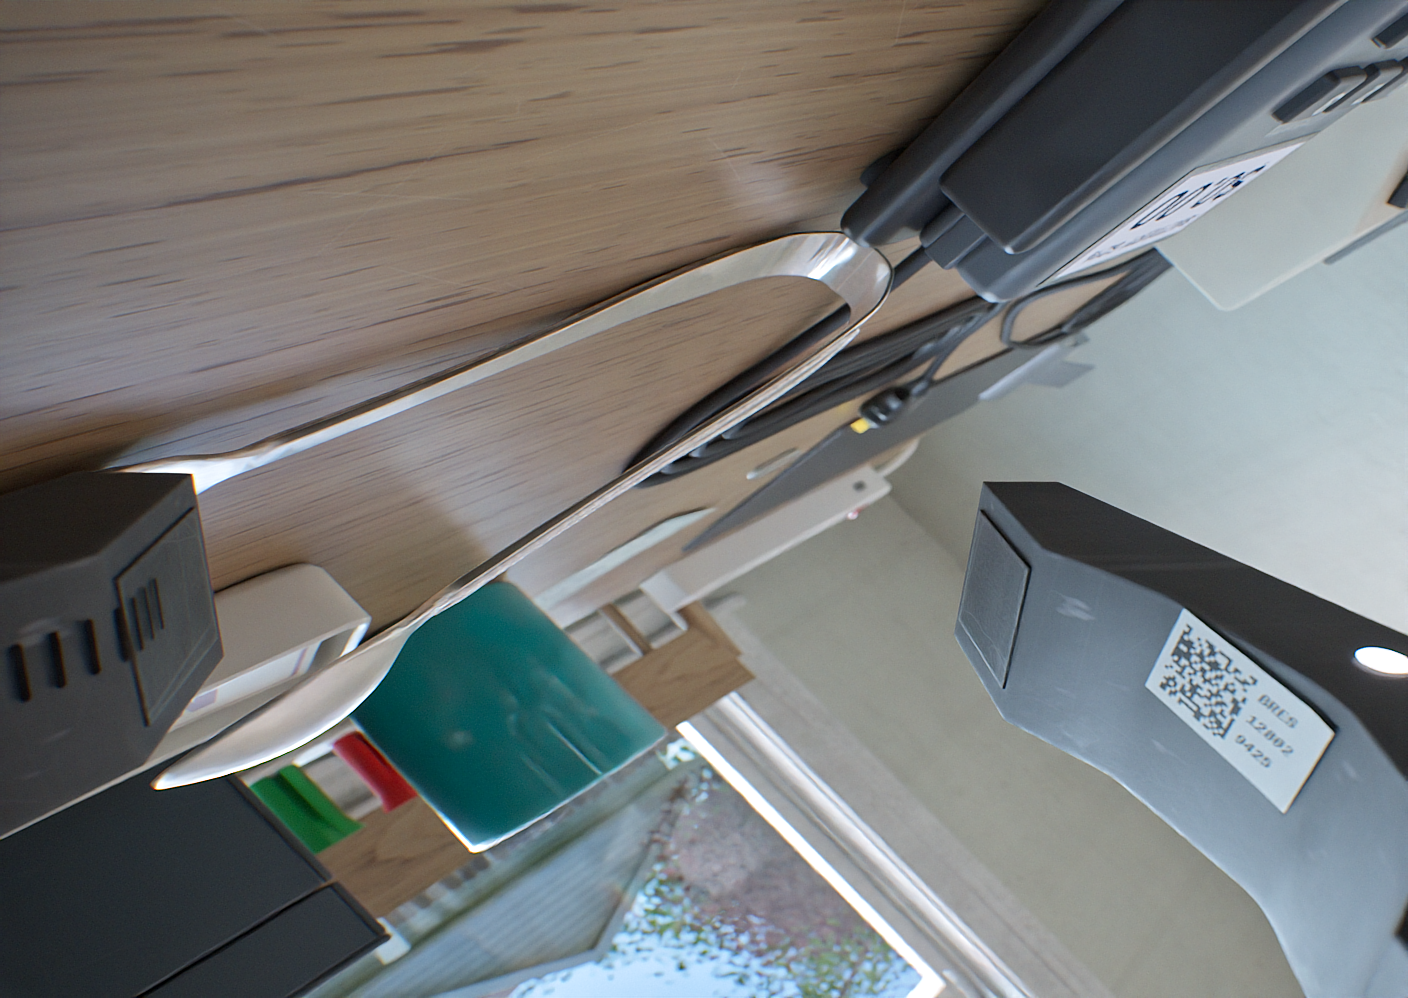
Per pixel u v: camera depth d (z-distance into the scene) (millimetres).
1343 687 80
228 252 111
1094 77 161
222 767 130
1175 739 95
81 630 82
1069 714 105
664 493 438
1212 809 92
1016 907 1502
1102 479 1545
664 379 262
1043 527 107
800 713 1497
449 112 110
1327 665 84
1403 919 56
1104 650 100
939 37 160
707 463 398
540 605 565
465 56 102
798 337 291
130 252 102
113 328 113
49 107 81
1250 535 1453
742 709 1475
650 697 885
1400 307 1177
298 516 205
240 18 83
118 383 124
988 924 1474
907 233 206
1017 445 1602
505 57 106
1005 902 1498
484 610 383
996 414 1592
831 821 1497
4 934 278
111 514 89
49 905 285
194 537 99
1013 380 835
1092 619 100
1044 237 184
